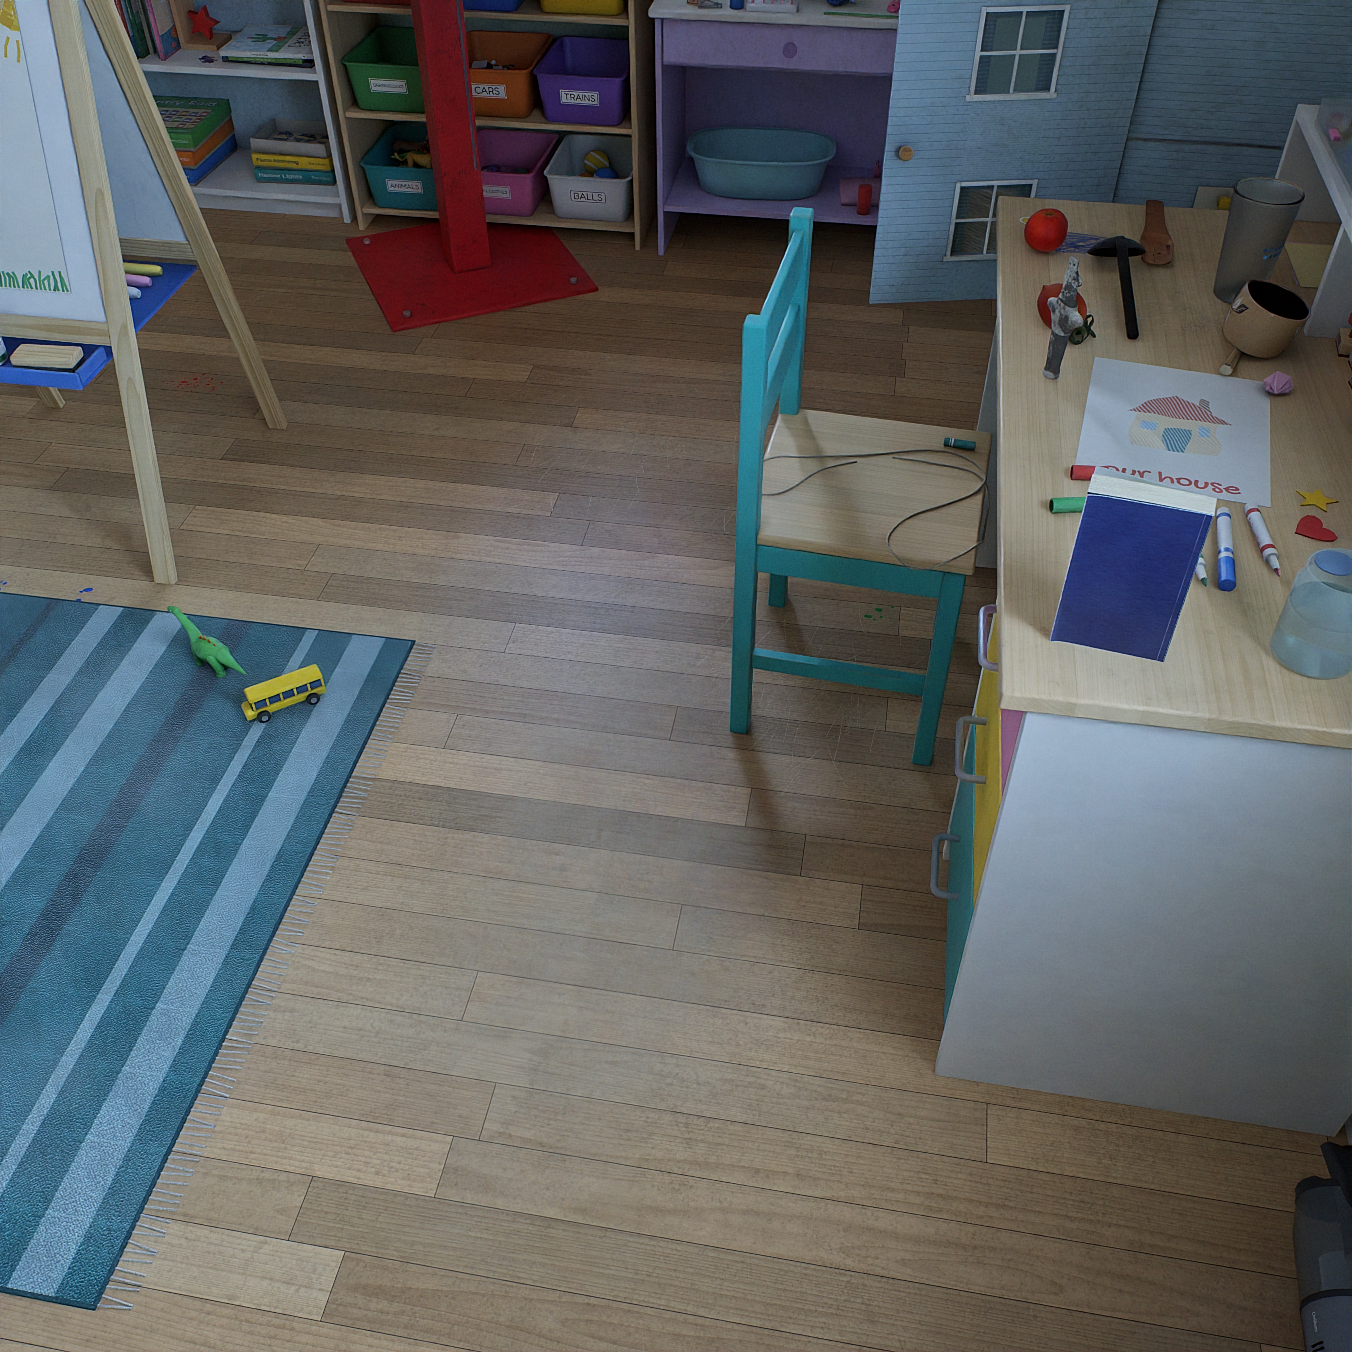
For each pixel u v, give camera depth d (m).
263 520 2.671
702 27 3.103
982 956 1.559
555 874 2.006
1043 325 1.770
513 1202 1.634
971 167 2.117
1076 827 1.379
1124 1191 1.637
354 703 2.274
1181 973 1.514
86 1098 1.736
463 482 2.762
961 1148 1.680
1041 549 1.415
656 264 3.481
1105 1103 1.723
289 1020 1.825
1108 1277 1.561
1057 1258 1.577
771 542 1.934
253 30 3.558
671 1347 1.508
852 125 3.524
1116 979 1.543
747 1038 1.798
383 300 3.323
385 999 1.848
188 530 2.649
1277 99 2.033
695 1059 1.775
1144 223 1.995
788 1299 1.546
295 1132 1.704
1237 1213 1.615
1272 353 1.683
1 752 2.197
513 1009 1.834
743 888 1.983
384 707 2.274
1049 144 2.099
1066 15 1.963
